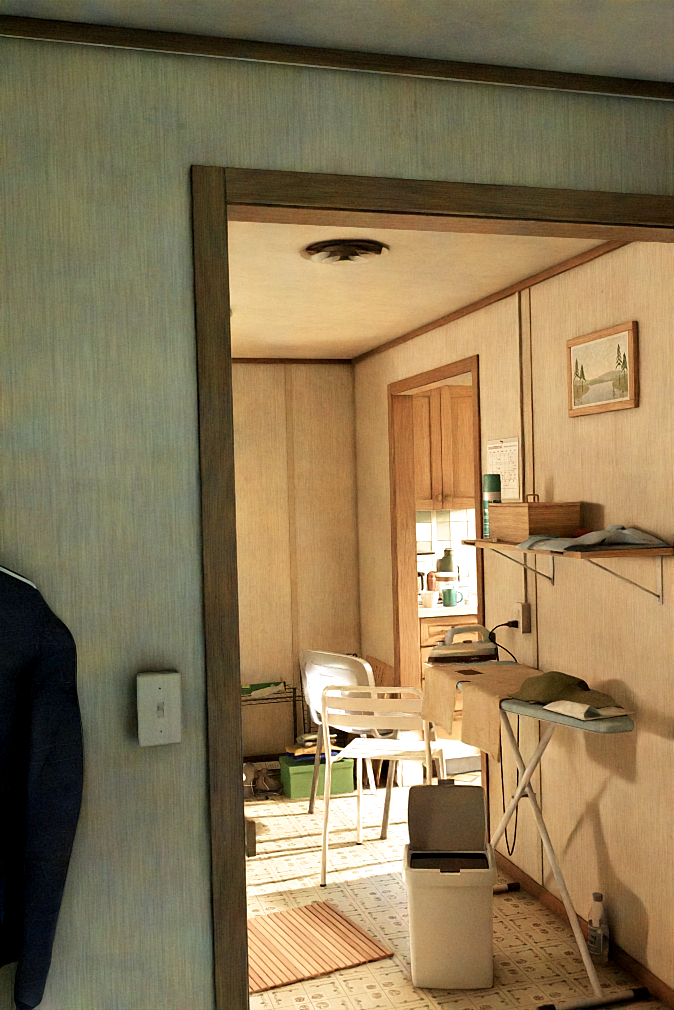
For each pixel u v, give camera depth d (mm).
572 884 3523
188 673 1682
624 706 3163
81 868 1638
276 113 1711
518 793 3355
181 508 1675
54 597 1620
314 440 5763
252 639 5678
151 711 1626
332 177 1727
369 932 3527
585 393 3299
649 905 3066
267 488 5690
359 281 3644
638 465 3046
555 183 1859
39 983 1573
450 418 5643
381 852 4297
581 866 3458
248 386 5651
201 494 1673
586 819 3414
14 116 1593
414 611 5224
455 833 3316
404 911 3693
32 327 1605
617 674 3197
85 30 1604
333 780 5128
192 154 1672
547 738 3152
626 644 3141
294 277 3547
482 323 4095
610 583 3219
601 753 3306
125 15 1584
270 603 5704
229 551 1686
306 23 1626
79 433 1627
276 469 5703
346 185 1735
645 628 3037
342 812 4842
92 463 1634
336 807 4921
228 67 1687
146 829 1666
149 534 1661
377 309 4221
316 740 5170
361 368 5678
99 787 1644
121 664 1651
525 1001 3030
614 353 3123
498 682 3404
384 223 1833
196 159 1674
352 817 4765
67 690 1558
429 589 5858
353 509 5834
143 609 1660
